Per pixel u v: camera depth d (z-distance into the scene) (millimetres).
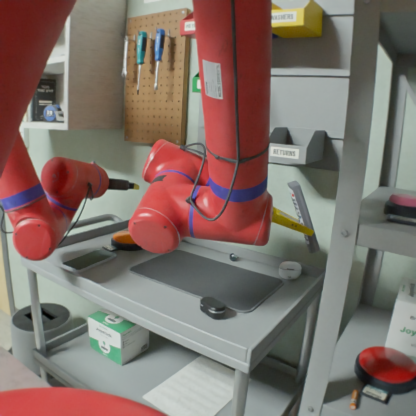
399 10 418
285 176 1017
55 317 1548
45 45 236
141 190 1334
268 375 1077
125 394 963
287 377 1069
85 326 1241
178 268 994
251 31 410
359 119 474
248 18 398
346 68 860
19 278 2019
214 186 600
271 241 1077
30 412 128
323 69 884
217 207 629
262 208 626
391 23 563
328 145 924
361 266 939
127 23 1236
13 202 750
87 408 134
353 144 485
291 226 773
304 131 940
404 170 838
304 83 928
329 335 553
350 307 974
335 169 925
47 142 1622
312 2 788
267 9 406
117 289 859
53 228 788
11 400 132
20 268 1988
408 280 809
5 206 760
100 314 1147
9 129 217
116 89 1273
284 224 768
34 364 1423
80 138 1481
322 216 977
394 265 889
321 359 567
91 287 820
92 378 1015
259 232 635
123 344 1073
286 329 744
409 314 702
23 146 762
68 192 875
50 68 1291
